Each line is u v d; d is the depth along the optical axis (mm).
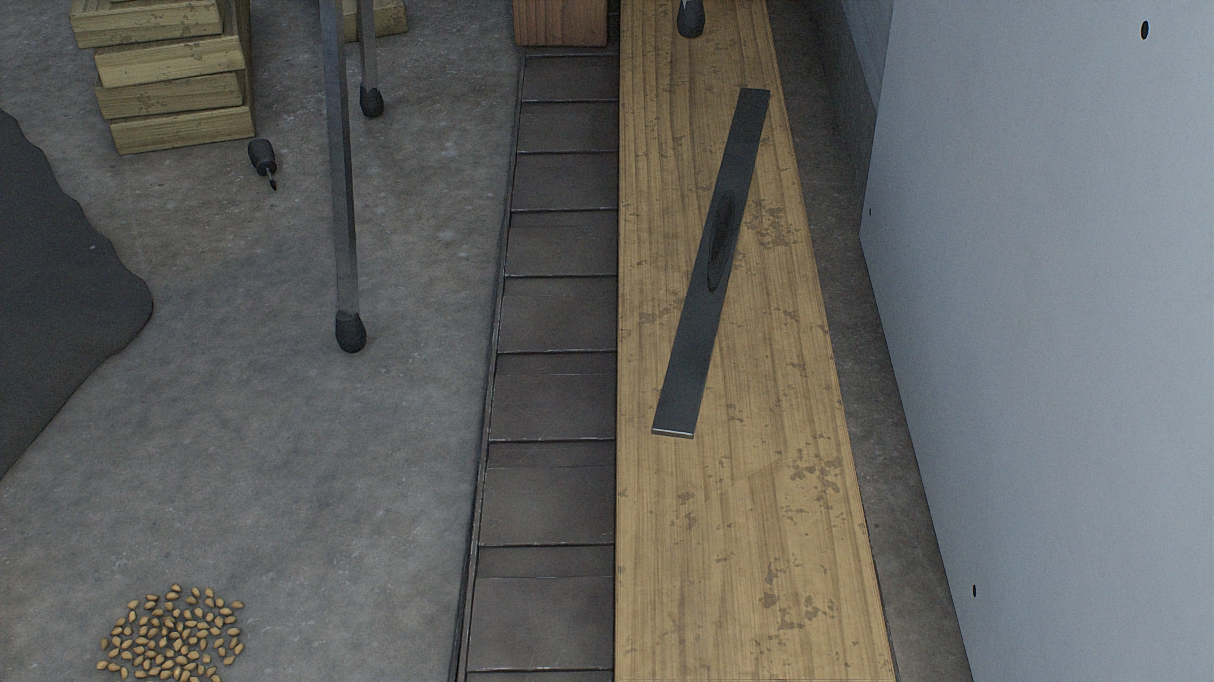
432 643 796
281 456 925
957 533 786
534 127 1030
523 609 657
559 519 704
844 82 1232
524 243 906
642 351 757
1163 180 481
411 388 980
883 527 864
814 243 1118
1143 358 502
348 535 866
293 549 857
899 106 938
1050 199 609
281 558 851
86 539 867
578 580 671
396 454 925
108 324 1033
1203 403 450
